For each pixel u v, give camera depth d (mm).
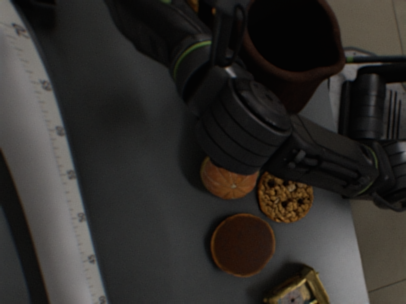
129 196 433
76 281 373
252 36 442
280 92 357
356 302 553
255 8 354
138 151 438
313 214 527
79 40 415
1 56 357
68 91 410
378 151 439
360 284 556
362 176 407
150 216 442
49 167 365
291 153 309
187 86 292
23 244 392
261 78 338
